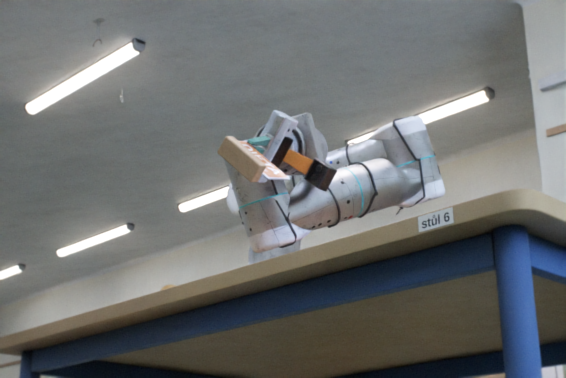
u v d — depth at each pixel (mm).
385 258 1176
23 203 8169
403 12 5172
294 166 1598
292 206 1750
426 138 1953
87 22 5250
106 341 1590
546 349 1734
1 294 11345
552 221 1037
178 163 7295
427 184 1929
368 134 6728
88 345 1628
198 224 8768
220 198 8078
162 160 7233
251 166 1380
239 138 6834
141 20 5234
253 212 1731
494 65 5776
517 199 1001
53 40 5441
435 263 1117
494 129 6710
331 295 1230
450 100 6247
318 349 1778
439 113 6302
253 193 1729
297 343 1718
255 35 5403
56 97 6002
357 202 1819
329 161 2042
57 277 10590
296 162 1597
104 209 8337
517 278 1024
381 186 1846
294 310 1274
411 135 1935
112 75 5868
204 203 7987
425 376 1920
